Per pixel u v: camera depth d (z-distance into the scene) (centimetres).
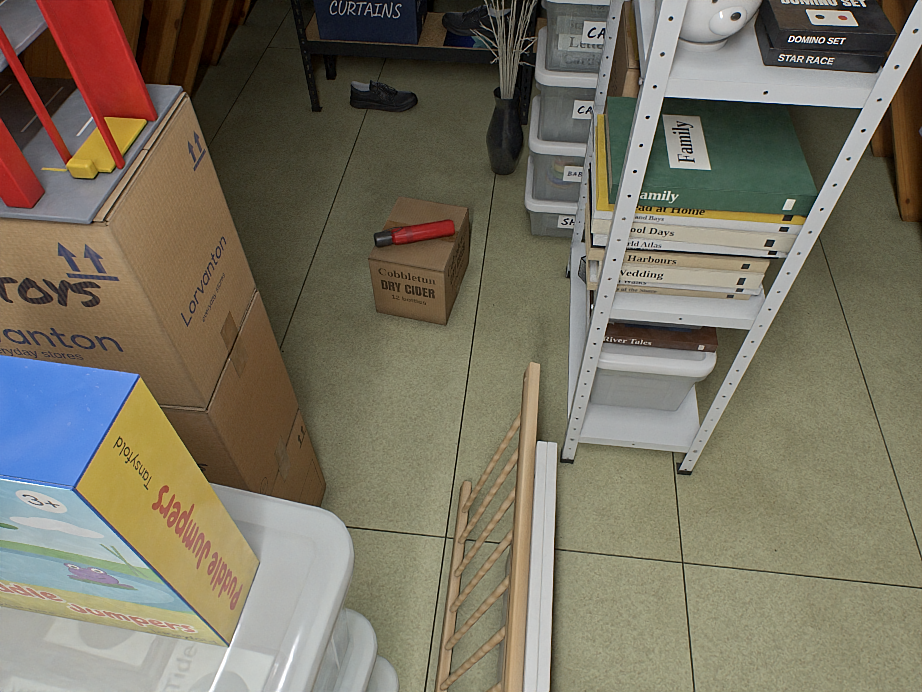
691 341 160.3
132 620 64.0
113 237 78.0
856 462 186.4
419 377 204.8
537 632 101.0
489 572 167.2
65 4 75.6
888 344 212.6
